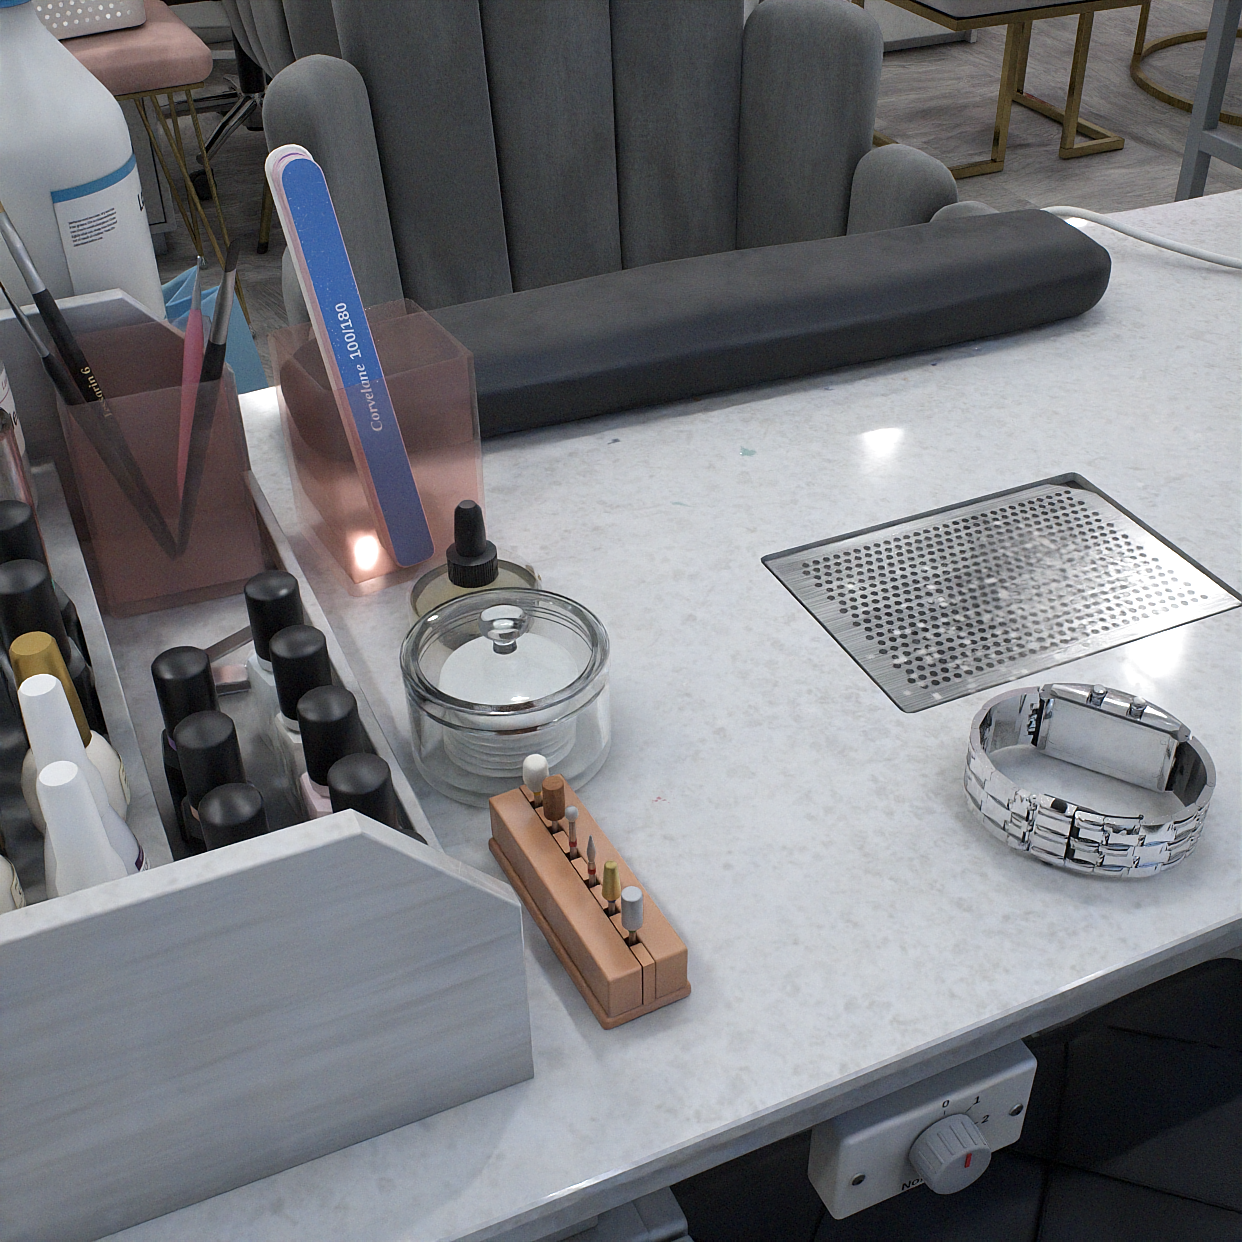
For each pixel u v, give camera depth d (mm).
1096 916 513
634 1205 546
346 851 381
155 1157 413
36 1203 403
